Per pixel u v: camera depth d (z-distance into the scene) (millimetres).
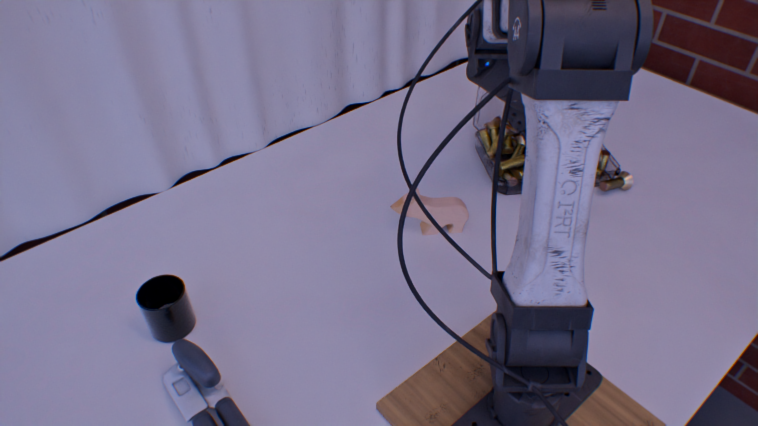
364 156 936
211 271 738
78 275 731
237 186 874
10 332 662
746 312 687
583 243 452
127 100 754
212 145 890
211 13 777
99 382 612
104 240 782
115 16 688
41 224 773
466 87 1117
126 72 732
